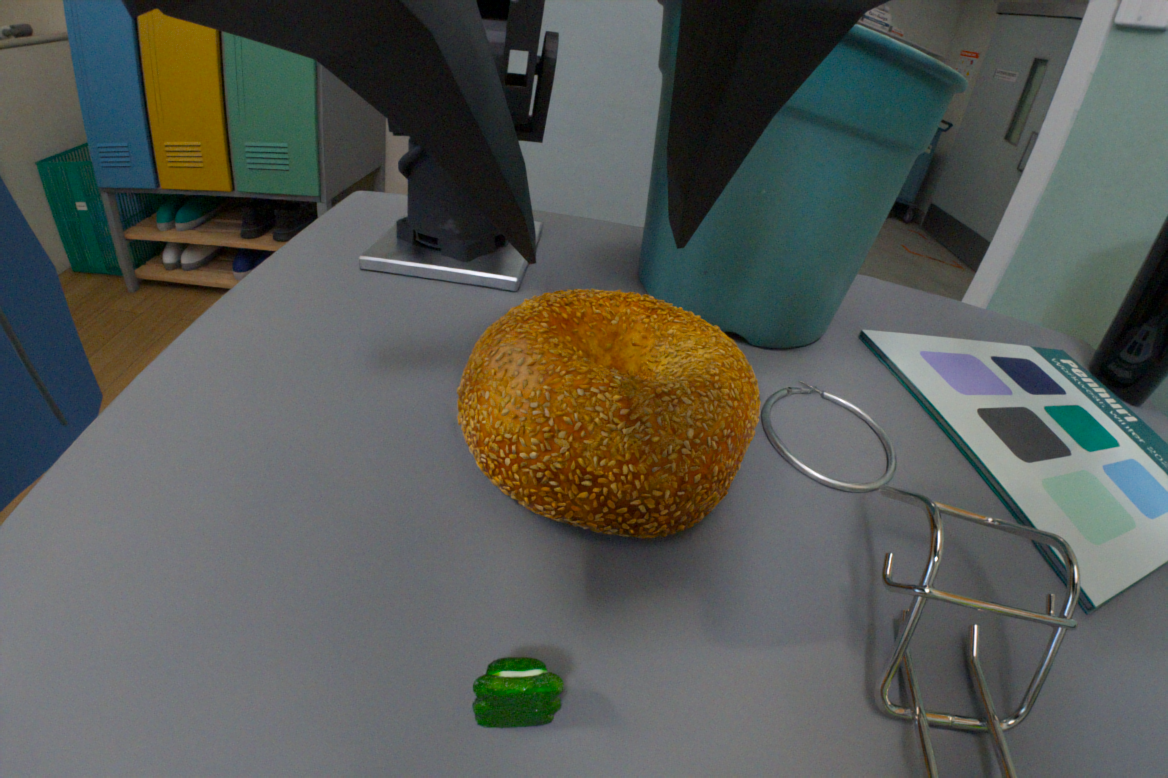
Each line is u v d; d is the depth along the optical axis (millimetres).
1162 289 275
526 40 192
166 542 118
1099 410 281
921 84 169
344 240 288
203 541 122
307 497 144
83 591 98
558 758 100
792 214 213
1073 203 469
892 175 205
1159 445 260
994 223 3252
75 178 1233
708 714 113
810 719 114
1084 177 449
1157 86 336
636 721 110
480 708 94
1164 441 267
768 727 111
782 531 166
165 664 93
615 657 123
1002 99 3090
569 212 1625
